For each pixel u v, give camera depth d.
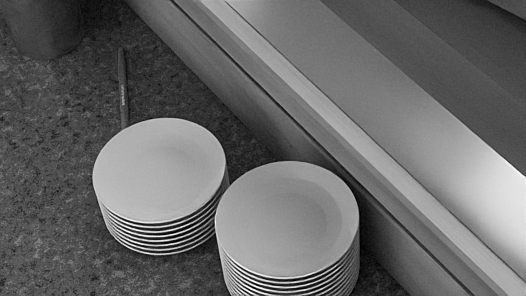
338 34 1.002
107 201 1.144
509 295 0.811
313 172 1.119
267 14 1.026
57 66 1.390
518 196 0.868
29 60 1.401
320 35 1.003
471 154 0.900
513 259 0.830
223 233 1.077
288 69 0.979
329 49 0.990
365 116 0.935
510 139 0.273
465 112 0.285
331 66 0.976
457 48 0.274
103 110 1.335
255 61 0.995
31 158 1.292
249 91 1.228
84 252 1.198
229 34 1.019
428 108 0.936
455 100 0.286
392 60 0.304
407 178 0.890
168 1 1.310
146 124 1.210
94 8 1.457
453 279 1.026
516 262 0.828
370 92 0.953
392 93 0.950
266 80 0.996
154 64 1.380
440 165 0.894
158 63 1.381
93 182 1.159
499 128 0.274
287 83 0.968
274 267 1.051
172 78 1.362
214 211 1.155
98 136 1.308
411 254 1.074
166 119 1.211
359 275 1.154
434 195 0.875
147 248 1.160
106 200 1.145
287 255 1.065
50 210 1.240
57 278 1.178
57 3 1.336
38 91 1.364
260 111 1.230
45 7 1.329
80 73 1.379
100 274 1.178
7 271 1.189
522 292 0.812
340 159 0.942
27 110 1.344
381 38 0.303
